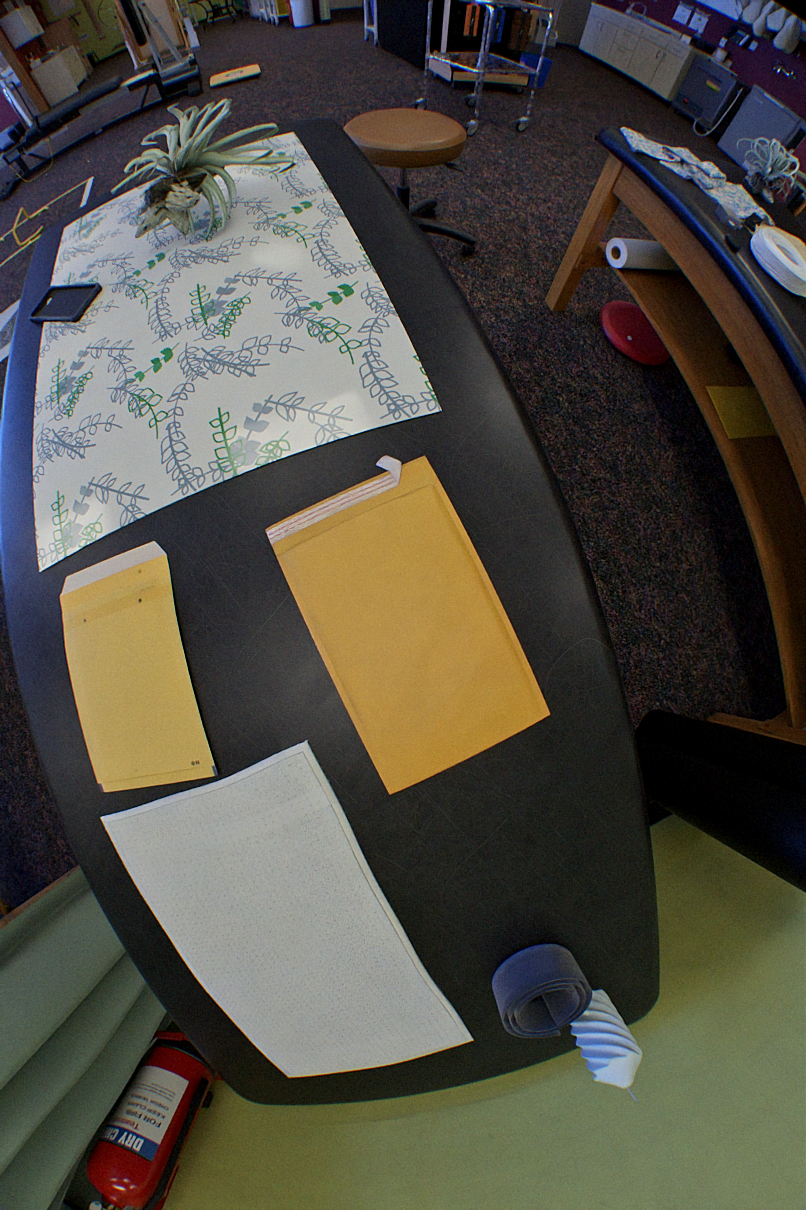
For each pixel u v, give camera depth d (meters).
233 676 0.395
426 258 0.417
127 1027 0.452
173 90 1.304
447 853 0.388
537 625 0.397
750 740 0.687
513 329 1.194
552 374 1.186
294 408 0.403
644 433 1.179
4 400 0.416
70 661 0.390
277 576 0.399
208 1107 0.414
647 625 1.155
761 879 0.591
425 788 0.391
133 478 0.401
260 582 0.398
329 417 0.402
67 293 0.413
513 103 1.288
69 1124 0.192
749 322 0.517
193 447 0.402
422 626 0.386
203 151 0.299
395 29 1.026
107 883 0.387
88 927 0.527
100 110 1.367
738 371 0.853
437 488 0.399
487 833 0.389
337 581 0.388
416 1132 0.351
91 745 0.387
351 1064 0.370
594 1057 0.272
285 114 1.279
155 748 0.385
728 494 1.171
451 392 0.406
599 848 0.388
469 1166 0.262
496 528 0.400
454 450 0.403
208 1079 0.447
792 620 0.824
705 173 0.412
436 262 0.418
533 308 1.198
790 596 0.827
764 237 0.368
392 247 0.416
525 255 1.210
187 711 0.388
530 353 1.190
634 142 0.428
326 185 0.420
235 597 0.398
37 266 0.427
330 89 1.298
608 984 0.379
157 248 0.417
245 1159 0.295
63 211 1.262
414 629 0.386
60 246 0.423
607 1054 0.266
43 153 1.340
